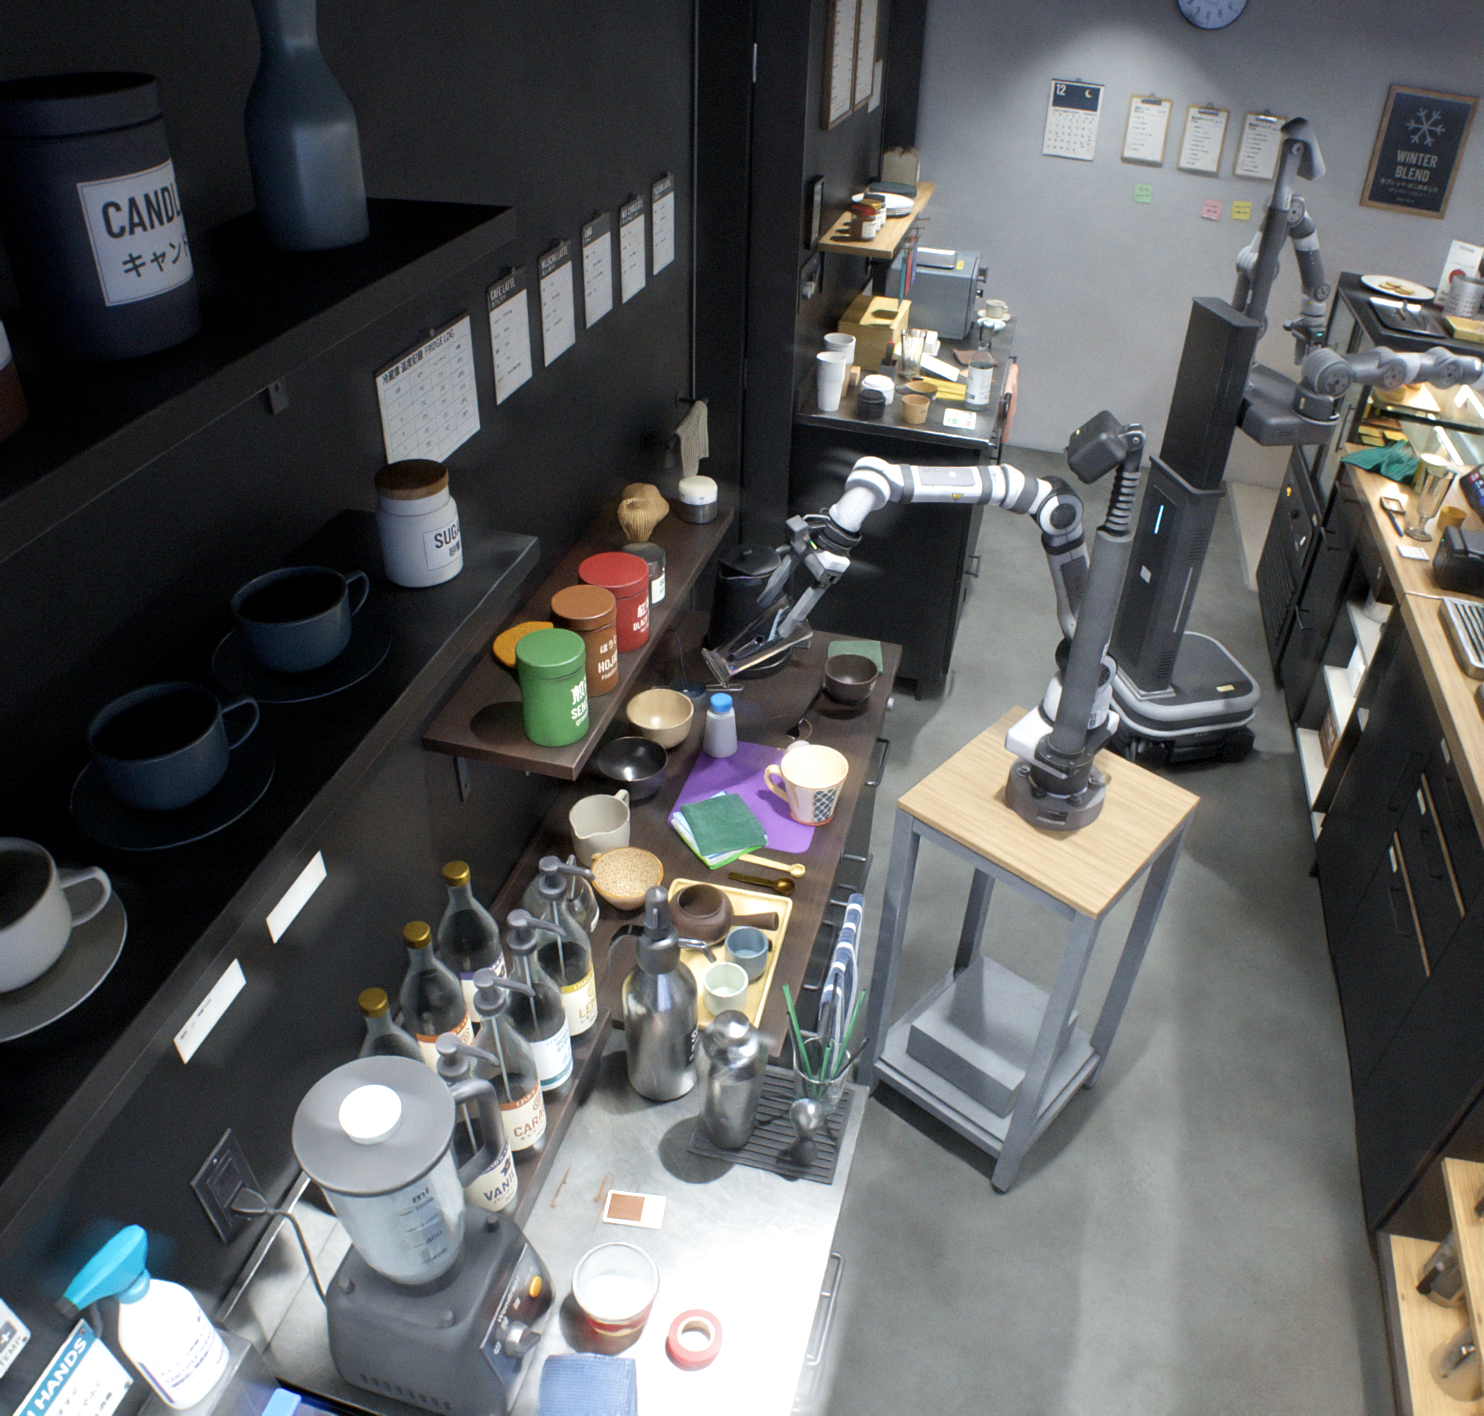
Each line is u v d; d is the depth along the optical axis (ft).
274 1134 3.938
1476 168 13.680
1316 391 8.936
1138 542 10.647
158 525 2.888
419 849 4.759
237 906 2.379
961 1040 7.685
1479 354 10.099
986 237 15.865
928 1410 6.439
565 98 4.732
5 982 2.002
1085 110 14.547
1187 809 6.610
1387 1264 6.791
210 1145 3.552
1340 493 10.560
